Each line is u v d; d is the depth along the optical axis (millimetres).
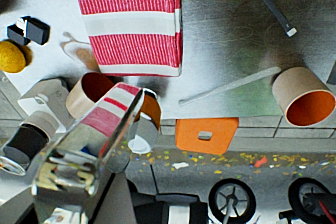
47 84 367
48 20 304
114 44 310
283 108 287
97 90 398
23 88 423
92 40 305
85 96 310
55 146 65
